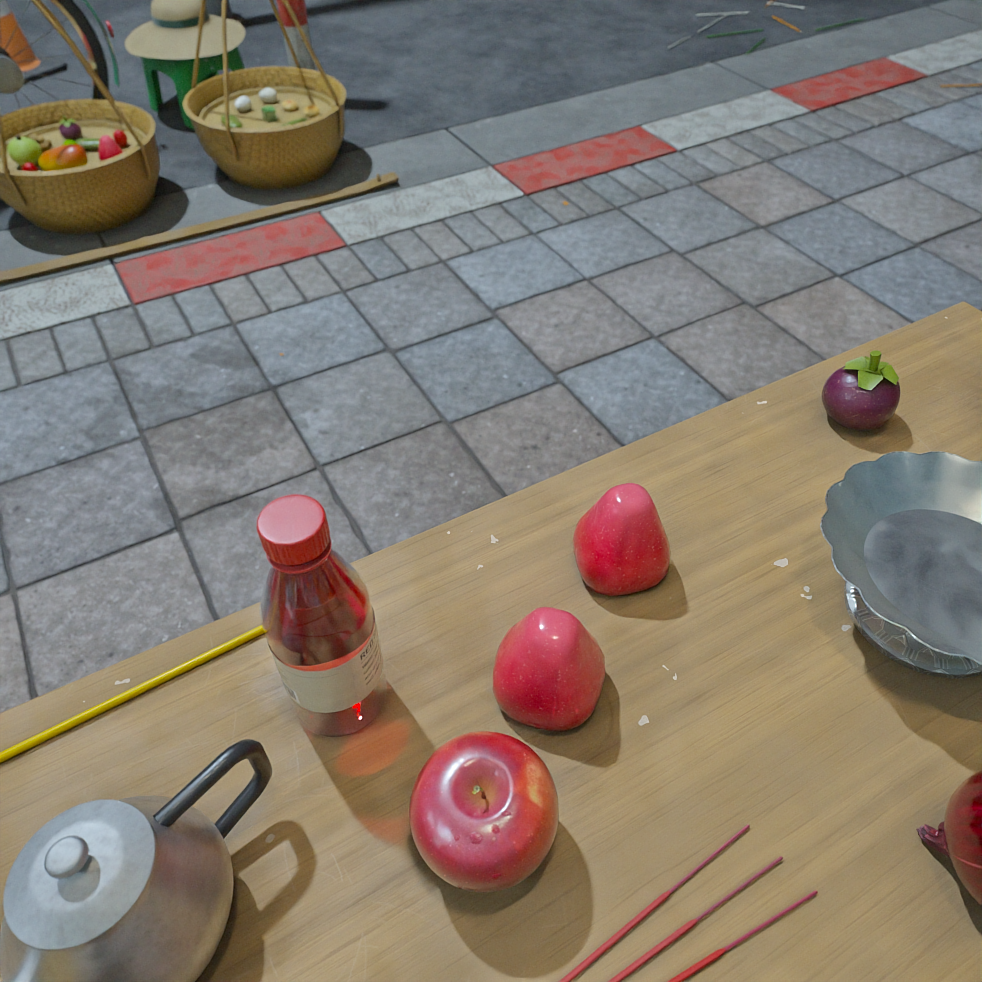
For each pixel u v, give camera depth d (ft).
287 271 7.251
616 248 7.513
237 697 1.700
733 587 1.894
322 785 1.572
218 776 1.336
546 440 5.750
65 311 6.777
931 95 9.803
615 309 6.843
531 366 6.324
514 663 1.576
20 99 9.660
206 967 1.366
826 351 6.451
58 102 7.950
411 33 11.287
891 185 8.301
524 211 7.977
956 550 1.779
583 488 2.111
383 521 5.225
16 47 9.932
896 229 7.711
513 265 7.313
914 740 1.639
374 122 9.340
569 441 5.743
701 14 11.724
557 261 7.356
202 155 8.746
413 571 1.925
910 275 7.182
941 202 8.056
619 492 1.769
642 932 1.400
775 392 2.374
